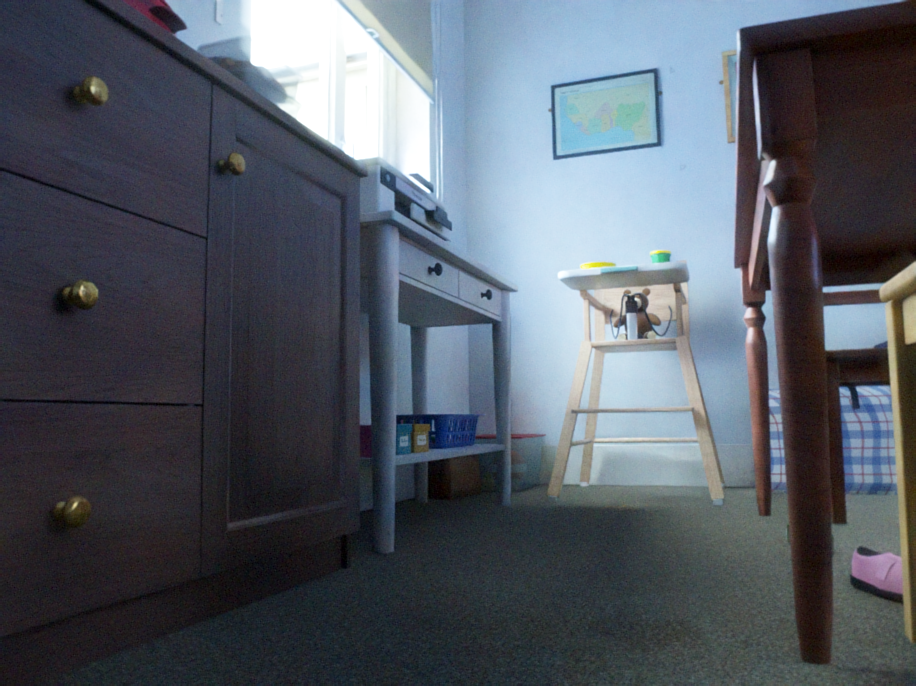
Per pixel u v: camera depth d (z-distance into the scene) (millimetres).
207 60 1025
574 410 2531
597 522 1971
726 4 3084
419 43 2917
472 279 2176
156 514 910
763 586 1189
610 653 866
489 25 3465
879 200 1481
